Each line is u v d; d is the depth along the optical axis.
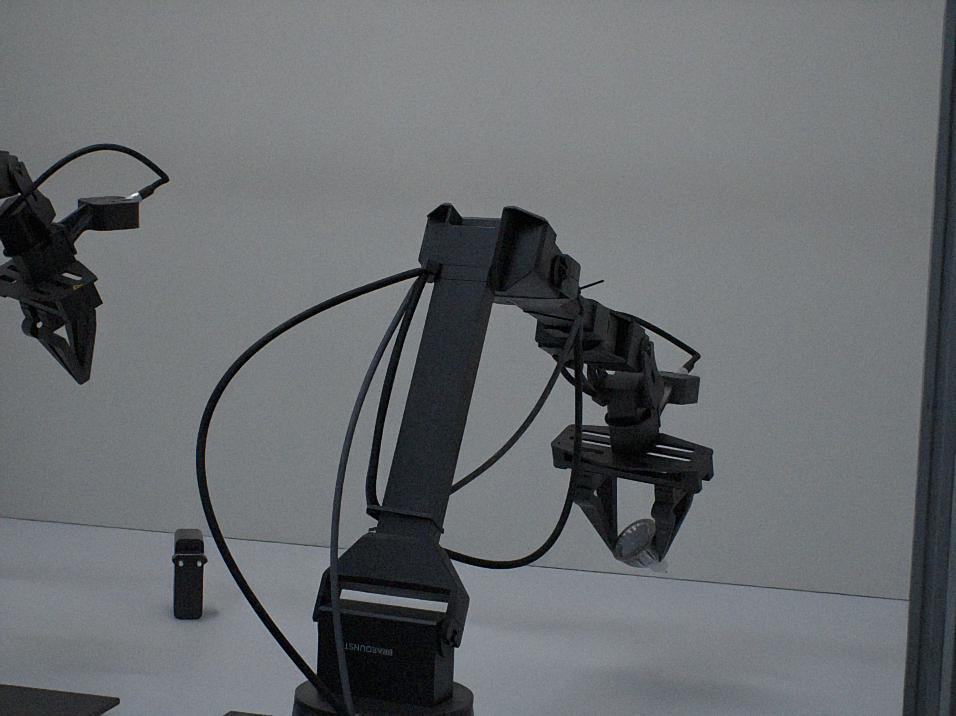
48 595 2.170
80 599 2.157
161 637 2.003
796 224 2.303
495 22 2.378
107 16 2.511
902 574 2.305
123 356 2.545
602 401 1.803
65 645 1.957
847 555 2.320
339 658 1.332
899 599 2.309
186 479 2.536
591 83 2.353
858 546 2.315
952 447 1.095
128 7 2.502
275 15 2.451
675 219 2.340
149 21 2.496
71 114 2.536
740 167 2.315
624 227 2.357
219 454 2.521
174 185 2.506
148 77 2.503
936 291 1.090
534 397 2.404
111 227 1.851
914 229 2.268
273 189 2.471
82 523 2.580
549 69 2.365
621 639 2.066
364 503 2.474
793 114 2.293
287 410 2.491
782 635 2.110
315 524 2.494
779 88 2.295
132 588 2.220
